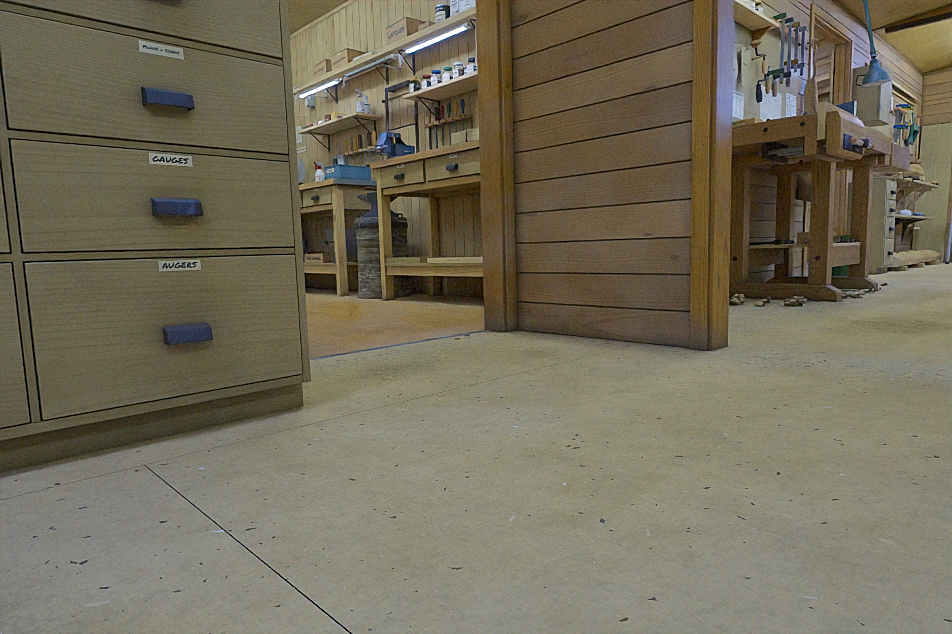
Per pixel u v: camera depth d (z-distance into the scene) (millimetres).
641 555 633
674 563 615
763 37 3790
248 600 572
